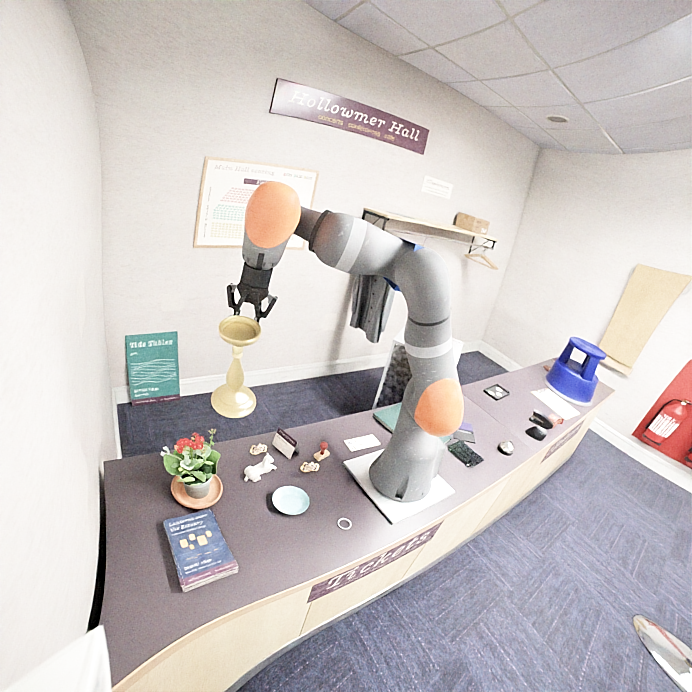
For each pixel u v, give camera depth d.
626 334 3.177
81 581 0.616
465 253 3.913
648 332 3.005
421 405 1.014
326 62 2.104
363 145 2.618
